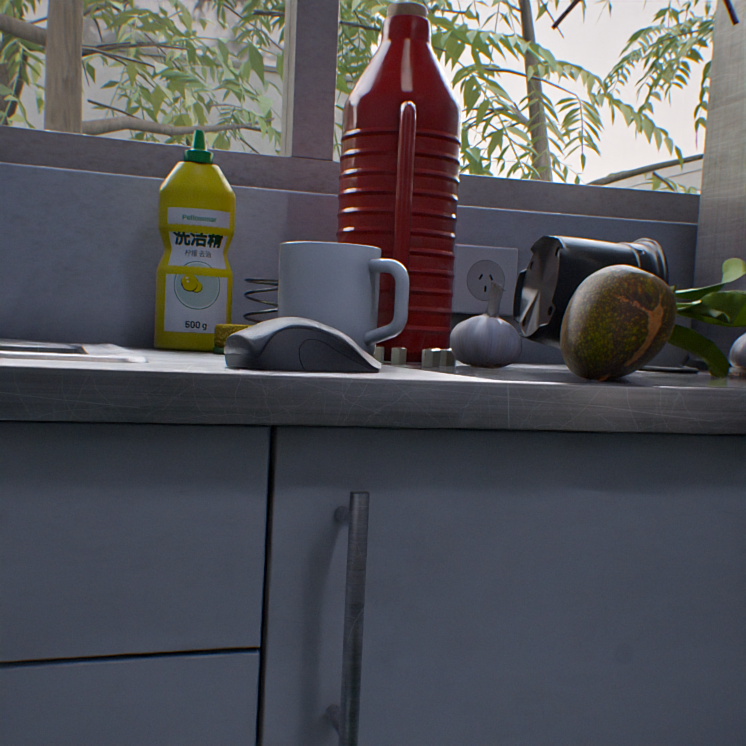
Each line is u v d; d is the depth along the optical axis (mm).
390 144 1029
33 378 551
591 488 697
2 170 1085
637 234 1304
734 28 1171
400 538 660
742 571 735
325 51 1272
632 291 687
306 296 774
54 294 1107
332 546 647
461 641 676
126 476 607
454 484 668
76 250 1111
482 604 679
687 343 904
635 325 682
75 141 1194
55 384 554
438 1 10594
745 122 1144
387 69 1044
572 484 693
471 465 671
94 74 13652
